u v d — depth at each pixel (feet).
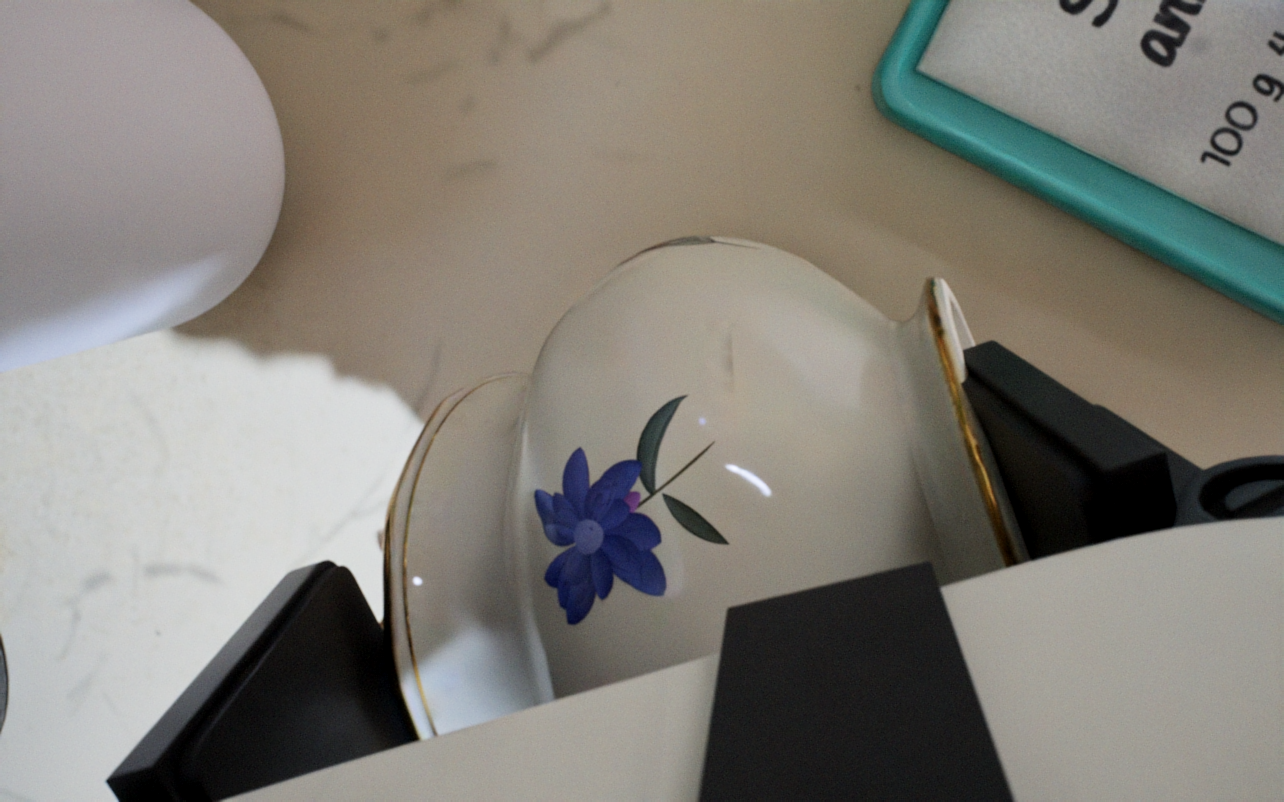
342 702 0.320
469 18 0.547
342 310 0.596
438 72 0.556
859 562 0.284
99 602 0.663
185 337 0.609
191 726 0.253
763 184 0.558
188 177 0.440
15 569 0.661
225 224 0.485
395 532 0.369
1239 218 0.524
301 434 0.619
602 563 0.278
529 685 0.334
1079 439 0.231
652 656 0.268
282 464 0.625
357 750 0.319
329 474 0.624
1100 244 0.551
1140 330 0.562
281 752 0.278
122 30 0.409
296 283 0.594
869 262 0.564
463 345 0.596
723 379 0.303
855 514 0.291
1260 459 0.207
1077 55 0.510
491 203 0.573
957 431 0.301
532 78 0.553
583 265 0.578
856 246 0.562
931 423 0.319
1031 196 0.548
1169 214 0.532
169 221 0.433
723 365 0.307
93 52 0.381
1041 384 0.273
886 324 0.380
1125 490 0.213
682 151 0.557
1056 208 0.548
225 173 0.472
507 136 0.562
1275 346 0.558
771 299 0.339
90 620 0.667
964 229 0.555
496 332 0.592
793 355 0.319
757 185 0.558
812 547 0.279
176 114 0.430
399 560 0.363
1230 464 0.209
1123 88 0.512
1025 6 0.506
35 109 0.341
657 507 0.277
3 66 0.328
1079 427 0.237
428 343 0.597
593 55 0.547
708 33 0.540
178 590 0.655
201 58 0.467
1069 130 0.519
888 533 0.295
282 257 0.591
